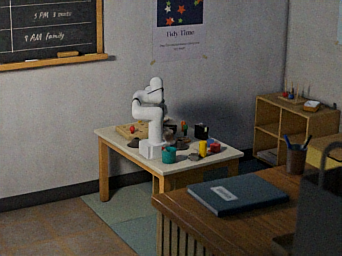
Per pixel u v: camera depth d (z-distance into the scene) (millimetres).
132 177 4336
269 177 2215
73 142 4030
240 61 4533
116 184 4285
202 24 4274
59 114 3923
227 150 3636
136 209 3990
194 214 1929
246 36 4496
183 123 3919
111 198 4140
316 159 3974
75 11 3763
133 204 4059
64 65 3846
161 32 4128
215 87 4484
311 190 1480
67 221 3816
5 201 3894
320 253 1484
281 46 4692
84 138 4063
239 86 4593
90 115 4038
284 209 1968
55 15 3705
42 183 3998
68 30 3775
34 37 3677
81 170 4119
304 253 1535
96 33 3876
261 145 4787
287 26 4667
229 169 3640
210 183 2104
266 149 4826
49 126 3911
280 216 1921
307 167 2308
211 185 2089
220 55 4427
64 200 4102
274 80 4751
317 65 4445
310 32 4456
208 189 2057
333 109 4332
